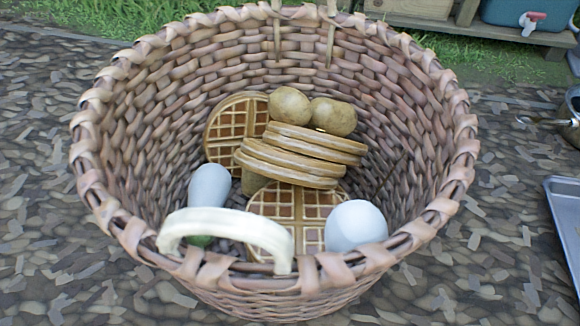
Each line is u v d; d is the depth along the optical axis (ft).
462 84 3.235
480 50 3.483
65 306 1.958
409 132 1.938
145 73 1.792
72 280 2.052
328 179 1.771
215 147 2.238
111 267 2.104
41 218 2.294
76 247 2.171
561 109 2.808
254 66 2.205
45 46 3.487
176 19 3.841
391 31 1.844
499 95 3.148
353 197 2.429
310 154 1.804
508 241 2.258
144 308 1.962
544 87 3.222
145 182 1.858
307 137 1.785
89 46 3.500
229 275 1.014
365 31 1.889
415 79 1.811
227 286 1.000
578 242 2.251
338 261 1.010
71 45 3.505
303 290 0.967
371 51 1.970
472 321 1.951
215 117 2.137
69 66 3.296
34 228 2.254
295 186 1.998
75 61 3.345
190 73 2.015
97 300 1.984
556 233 2.269
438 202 1.161
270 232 0.907
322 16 1.934
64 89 3.093
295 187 1.994
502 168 2.629
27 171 2.533
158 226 1.912
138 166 1.798
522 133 2.859
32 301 1.975
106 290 2.015
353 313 1.966
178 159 2.193
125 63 1.633
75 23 3.755
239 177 2.423
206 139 2.186
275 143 1.879
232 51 2.091
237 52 2.108
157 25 3.760
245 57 2.150
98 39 3.576
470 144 1.325
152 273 2.086
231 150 2.297
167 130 2.041
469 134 1.403
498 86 3.227
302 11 1.948
